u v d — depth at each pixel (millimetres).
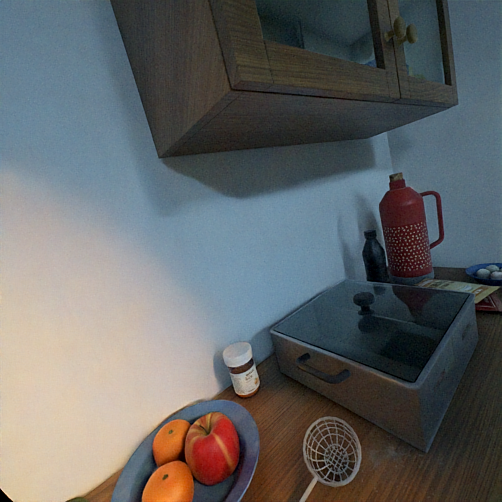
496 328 512
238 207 582
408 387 312
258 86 272
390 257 811
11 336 349
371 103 447
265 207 631
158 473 330
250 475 325
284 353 511
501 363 429
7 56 350
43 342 369
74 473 389
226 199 563
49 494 369
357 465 303
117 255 430
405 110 580
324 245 770
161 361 471
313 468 342
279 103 334
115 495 343
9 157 351
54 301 378
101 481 410
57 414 378
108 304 420
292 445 380
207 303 531
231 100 287
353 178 874
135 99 451
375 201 964
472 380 412
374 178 962
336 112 449
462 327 428
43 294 370
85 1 408
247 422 407
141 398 449
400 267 788
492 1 715
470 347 455
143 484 366
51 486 371
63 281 384
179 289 495
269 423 427
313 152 746
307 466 321
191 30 280
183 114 347
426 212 1007
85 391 399
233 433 362
